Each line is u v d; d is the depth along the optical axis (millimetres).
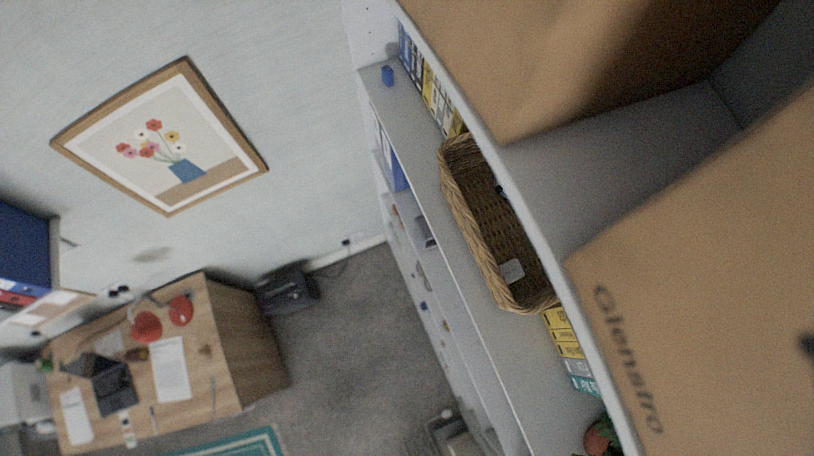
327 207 1462
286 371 1964
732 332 88
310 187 1244
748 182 69
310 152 1044
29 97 382
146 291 1385
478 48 195
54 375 1206
